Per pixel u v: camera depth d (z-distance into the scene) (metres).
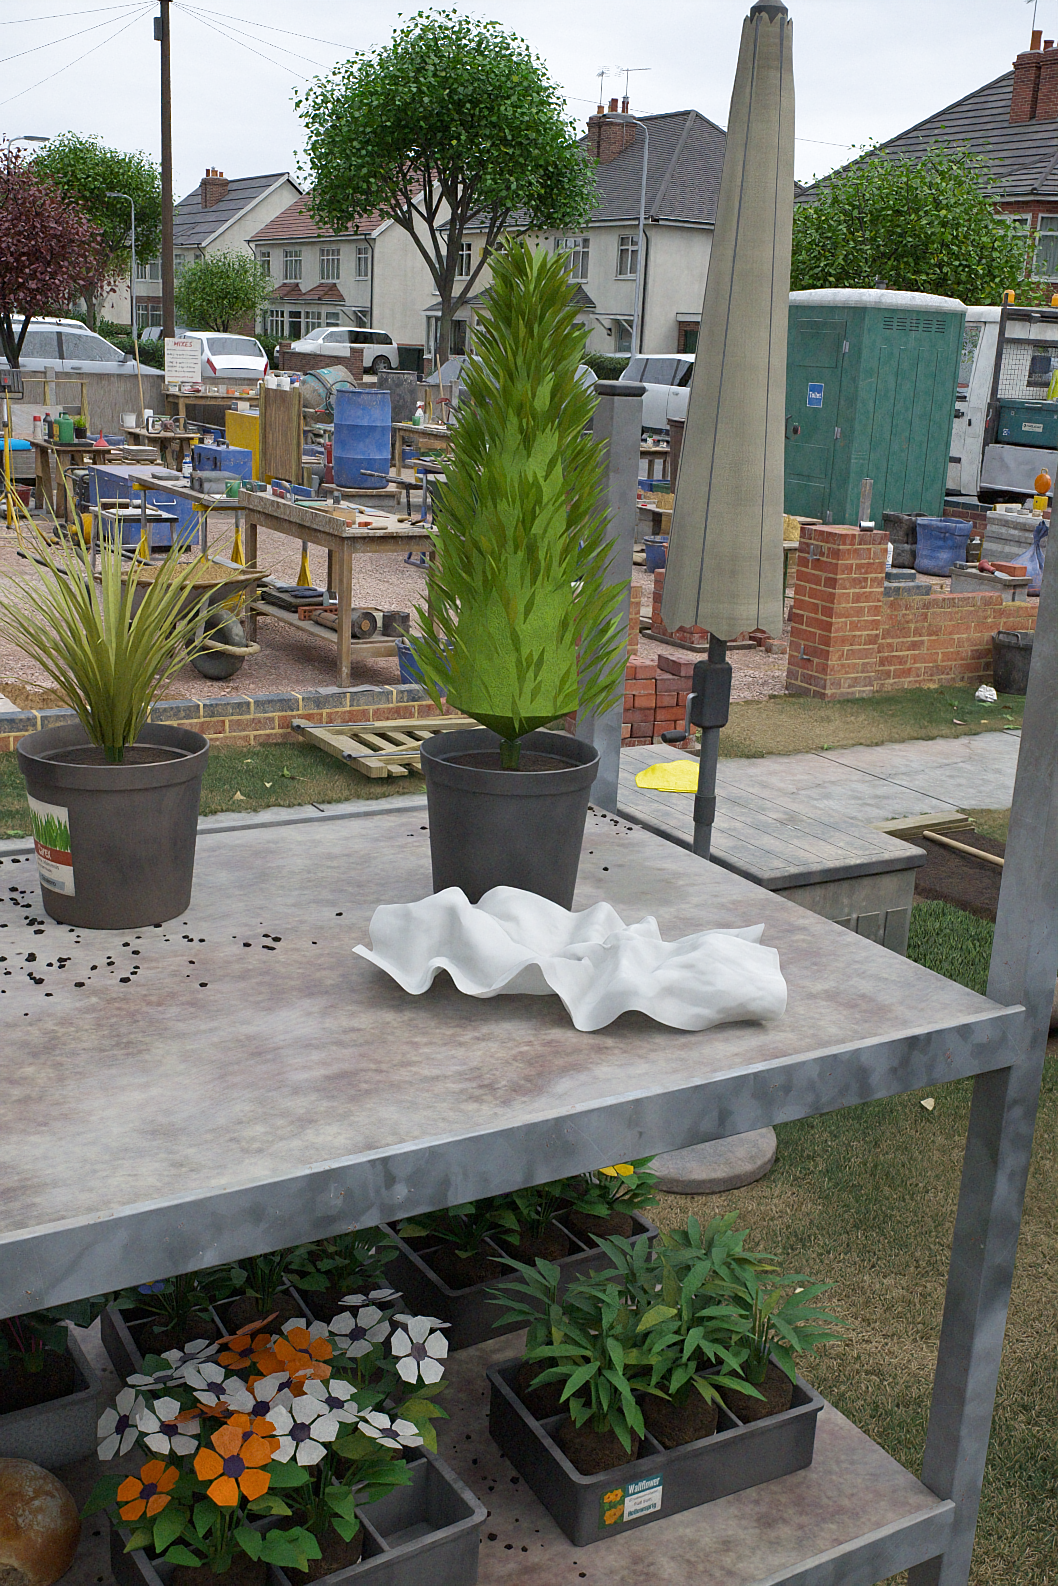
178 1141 0.838
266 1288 1.237
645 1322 1.114
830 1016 1.038
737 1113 0.945
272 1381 1.017
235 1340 1.056
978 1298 1.120
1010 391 16.676
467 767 1.118
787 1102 0.964
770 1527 1.133
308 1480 0.993
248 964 1.073
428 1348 1.076
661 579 9.914
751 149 3.092
